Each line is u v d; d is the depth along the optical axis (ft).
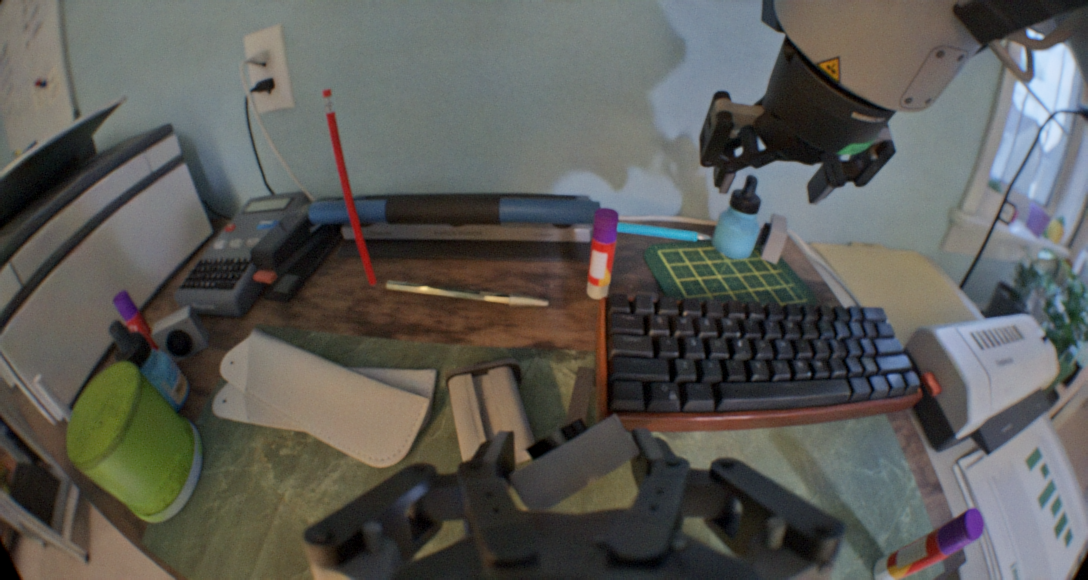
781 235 1.197
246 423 0.689
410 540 0.303
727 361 0.779
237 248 1.092
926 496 0.498
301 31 1.087
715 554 0.209
